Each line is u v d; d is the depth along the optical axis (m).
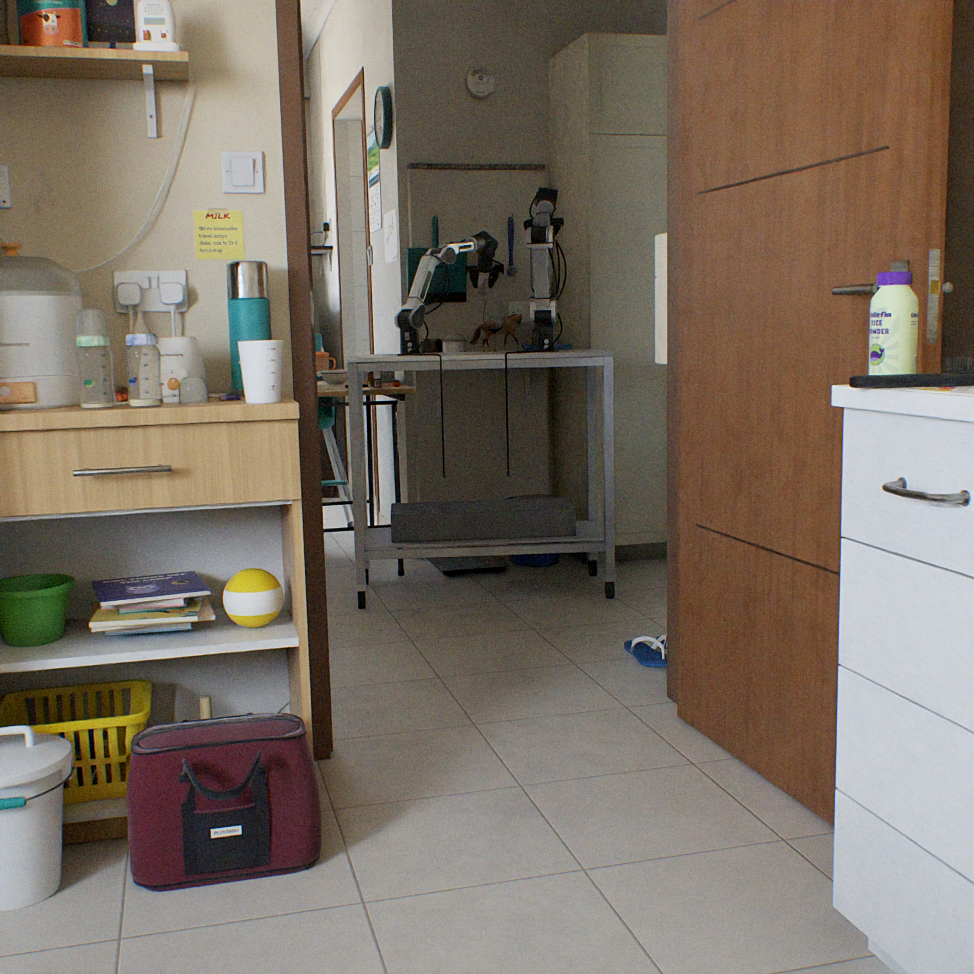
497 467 4.906
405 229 4.727
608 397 3.976
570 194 4.613
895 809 1.593
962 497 1.406
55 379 2.143
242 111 2.405
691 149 2.589
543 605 4.022
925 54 1.821
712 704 2.663
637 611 3.910
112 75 2.292
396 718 2.902
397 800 2.401
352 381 3.906
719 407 2.540
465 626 3.767
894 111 1.903
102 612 2.262
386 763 2.605
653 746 2.672
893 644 1.575
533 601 4.083
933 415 1.430
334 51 6.174
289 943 1.854
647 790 2.423
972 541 1.403
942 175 1.844
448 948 1.828
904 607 1.546
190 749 2.012
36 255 2.341
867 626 1.633
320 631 2.593
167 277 2.403
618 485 4.615
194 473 2.135
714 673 2.644
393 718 2.902
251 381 2.157
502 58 4.735
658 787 2.437
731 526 2.523
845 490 1.667
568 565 4.671
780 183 2.247
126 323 2.403
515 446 4.913
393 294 4.926
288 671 2.553
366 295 6.510
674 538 2.911
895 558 1.559
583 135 4.430
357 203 6.429
